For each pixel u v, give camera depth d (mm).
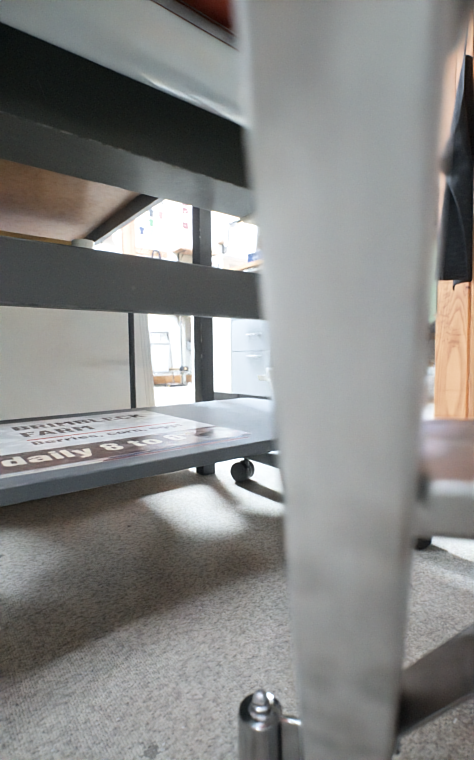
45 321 1010
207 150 708
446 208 1452
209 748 325
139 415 691
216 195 795
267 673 402
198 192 780
